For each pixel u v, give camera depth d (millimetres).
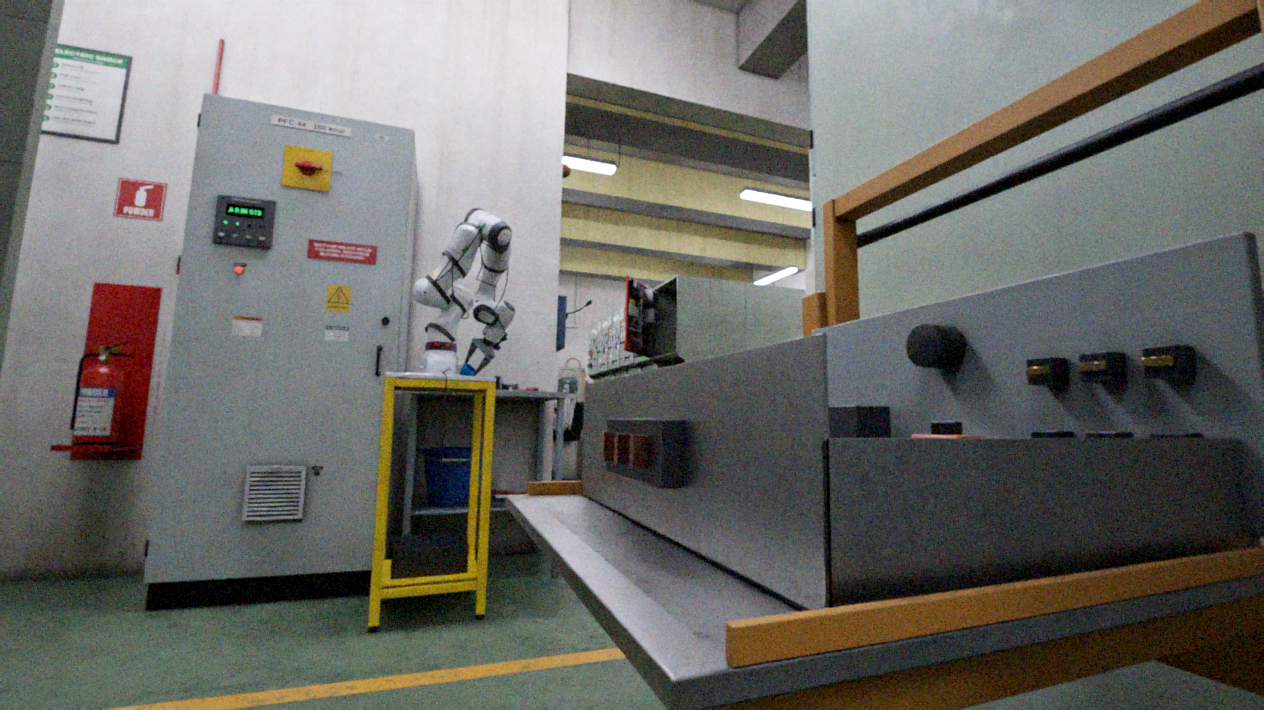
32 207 2380
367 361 2250
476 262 3043
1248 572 394
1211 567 378
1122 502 392
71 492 2323
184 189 2593
